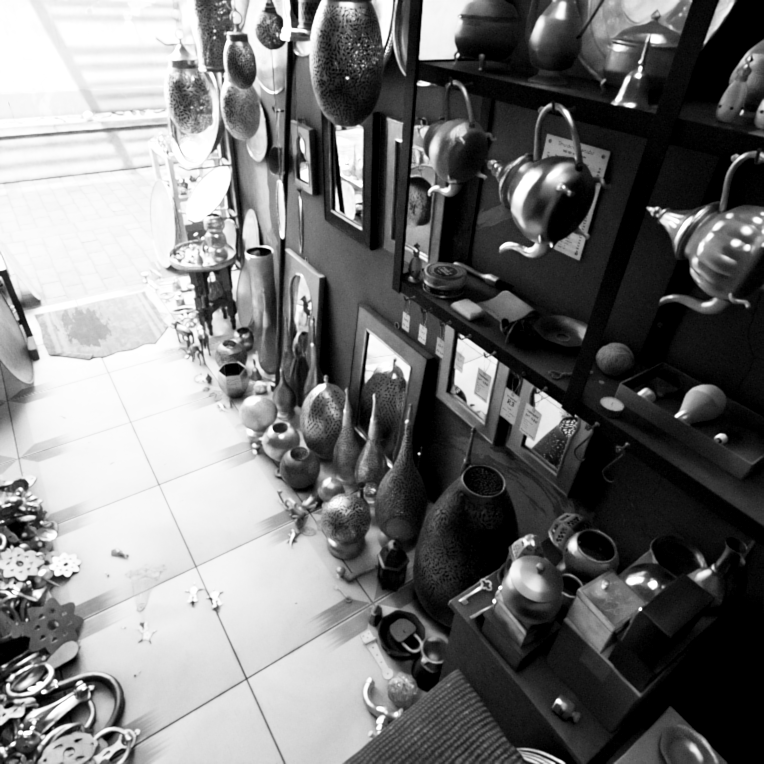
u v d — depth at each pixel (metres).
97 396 2.307
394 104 1.426
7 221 3.807
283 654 1.467
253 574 1.658
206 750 1.278
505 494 1.391
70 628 1.474
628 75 0.709
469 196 1.292
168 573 1.648
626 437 0.870
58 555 1.661
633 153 0.934
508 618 0.981
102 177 4.691
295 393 2.260
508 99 0.858
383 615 1.571
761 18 0.731
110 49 4.583
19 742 1.177
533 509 1.466
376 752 0.762
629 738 1.311
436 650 1.410
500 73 0.955
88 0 4.338
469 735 0.777
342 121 1.092
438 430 1.747
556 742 0.959
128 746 1.258
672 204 0.906
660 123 0.674
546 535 1.454
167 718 1.329
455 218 1.365
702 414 0.869
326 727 1.329
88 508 1.831
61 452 2.034
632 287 1.014
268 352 2.346
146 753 1.268
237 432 2.167
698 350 0.946
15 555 1.533
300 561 1.703
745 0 0.739
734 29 0.759
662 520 1.122
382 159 1.546
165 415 2.229
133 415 2.221
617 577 0.914
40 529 1.669
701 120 0.676
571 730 0.932
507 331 1.072
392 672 1.440
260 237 2.535
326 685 1.408
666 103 0.661
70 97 4.591
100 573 1.637
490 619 1.017
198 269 2.436
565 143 1.035
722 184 0.829
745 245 0.573
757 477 0.807
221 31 1.618
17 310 2.553
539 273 1.192
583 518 1.196
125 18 4.530
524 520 1.515
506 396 1.052
